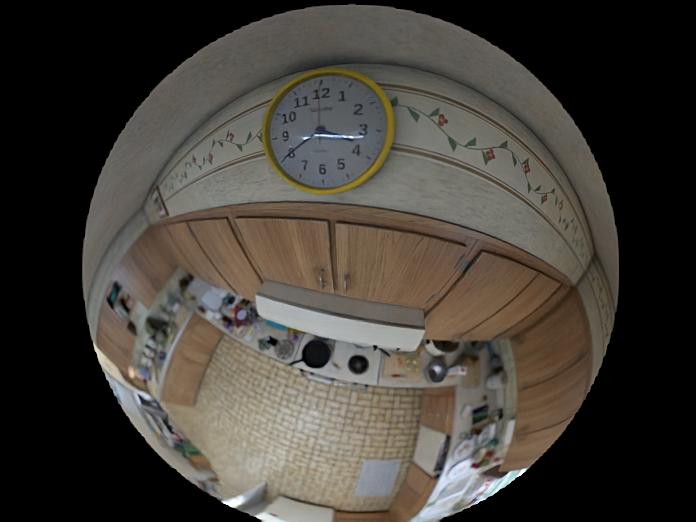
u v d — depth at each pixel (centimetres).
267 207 29.8
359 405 135.3
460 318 52.3
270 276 56.3
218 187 26.9
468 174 17.0
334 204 27.0
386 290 46.9
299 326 55.6
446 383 86.9
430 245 30.9
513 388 47.3
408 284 42.5
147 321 53.2
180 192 27.6
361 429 110.3
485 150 12.4
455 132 12.6
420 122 13.4
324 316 52.1
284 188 26.5
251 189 27.2
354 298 57.4
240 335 110.2
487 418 46.8
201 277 95.1
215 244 48.7
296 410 123.5
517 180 12.6
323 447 87.8
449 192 20.6
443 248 30.5
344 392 147.9
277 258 46.2
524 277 27.8
